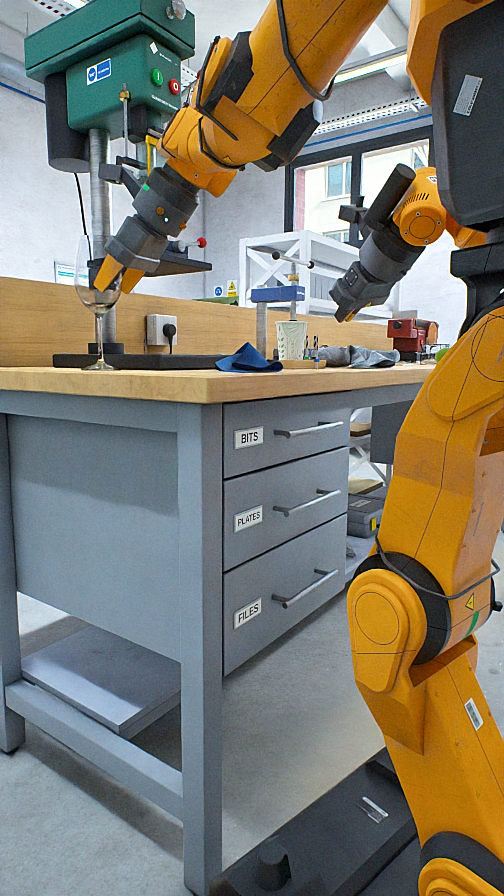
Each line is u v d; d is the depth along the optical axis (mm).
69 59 1128
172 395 820
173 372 917
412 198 816
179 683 1254
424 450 646
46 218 4833
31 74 1190
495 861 644
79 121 1150
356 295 958
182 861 1032
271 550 1017
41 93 4405
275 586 1036
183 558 876
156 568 991
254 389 869
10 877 999
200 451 828
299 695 1541
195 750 913
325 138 5474
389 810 912
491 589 734
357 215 946
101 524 1067
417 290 5128
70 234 5042
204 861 935
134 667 1317
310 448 1095
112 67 1075
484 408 579
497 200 542
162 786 981
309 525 1122
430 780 708
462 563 665
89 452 1062
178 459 856
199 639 877
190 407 829
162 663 1334
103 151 1183
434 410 613
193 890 959
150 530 988
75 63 1143
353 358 1340
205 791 916
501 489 673
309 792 1198
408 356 2626
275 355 1597
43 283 1312
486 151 529
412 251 875
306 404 1065
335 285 968
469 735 702
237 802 1170
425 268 5062
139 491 993
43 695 1236
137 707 1167
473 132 533
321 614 2027
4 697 1274
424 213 798
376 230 883
